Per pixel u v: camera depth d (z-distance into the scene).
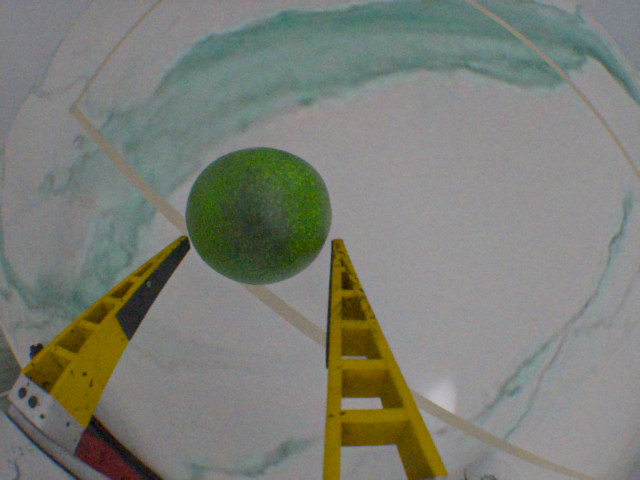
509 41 0.249
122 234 0.268
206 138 0.265
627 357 0.227
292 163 0.111
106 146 0.273
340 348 0.073
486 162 0.249
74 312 0.272
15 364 0.625
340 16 0.260
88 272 0.271
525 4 0.247
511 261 0.246
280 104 0.261
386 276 0.253
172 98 0.269
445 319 0.249
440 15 0.254
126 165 0.270
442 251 0.250
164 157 0.267
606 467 0.212
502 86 0.249
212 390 0.259
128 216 0.268
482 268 0.248
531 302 0.243
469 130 0.251
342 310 0.097
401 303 0.251
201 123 0.265
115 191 0.270
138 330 0.265
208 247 0.110
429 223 0.251
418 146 0.253
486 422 0.242
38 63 0.278
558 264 0.242
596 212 0.239
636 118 0.232
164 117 0.268
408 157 0.254
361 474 0.248
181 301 0.262
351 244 0.255
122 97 0.274
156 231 0.266
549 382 0.238
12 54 0.186
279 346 0.256
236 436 0.257
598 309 0.236
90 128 0.276
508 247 0.246
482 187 0.249
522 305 0.244
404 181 0.253
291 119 0.260
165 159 0.267
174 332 0.262
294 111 0.260
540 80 0.246
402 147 0.254
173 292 0.263
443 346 0.248
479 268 0.248
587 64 0.240
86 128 0.277
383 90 0.256
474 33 0.252
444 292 0.249
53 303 0.276
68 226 0.275
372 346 0.078
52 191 0.279
